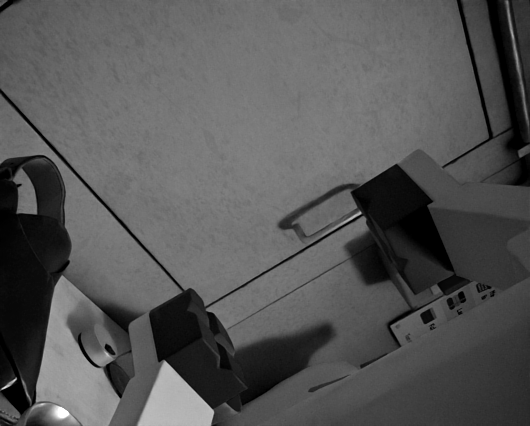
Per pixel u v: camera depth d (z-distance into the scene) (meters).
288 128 0.759
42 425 0.390
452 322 0.079
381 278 0.986
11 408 0.494
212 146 0.748
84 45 0.632
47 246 0.527
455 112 0.807
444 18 0.715
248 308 0.953
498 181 0.910
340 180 0.833
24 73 0.635
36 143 0.688
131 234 0.810
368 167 0.831
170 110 0.703
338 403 0.079
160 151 0.735
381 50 0.721
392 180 0.115
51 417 0.392
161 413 0.112
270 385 1.099
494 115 0.827
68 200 0.747
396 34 0.712
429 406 0.072
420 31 0.718
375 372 0.079
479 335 0.074
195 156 0.751
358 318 1.038
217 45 0.667
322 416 0.078
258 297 0.943
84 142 0.702
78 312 0.792
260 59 0.690
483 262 0.108
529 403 0.066
